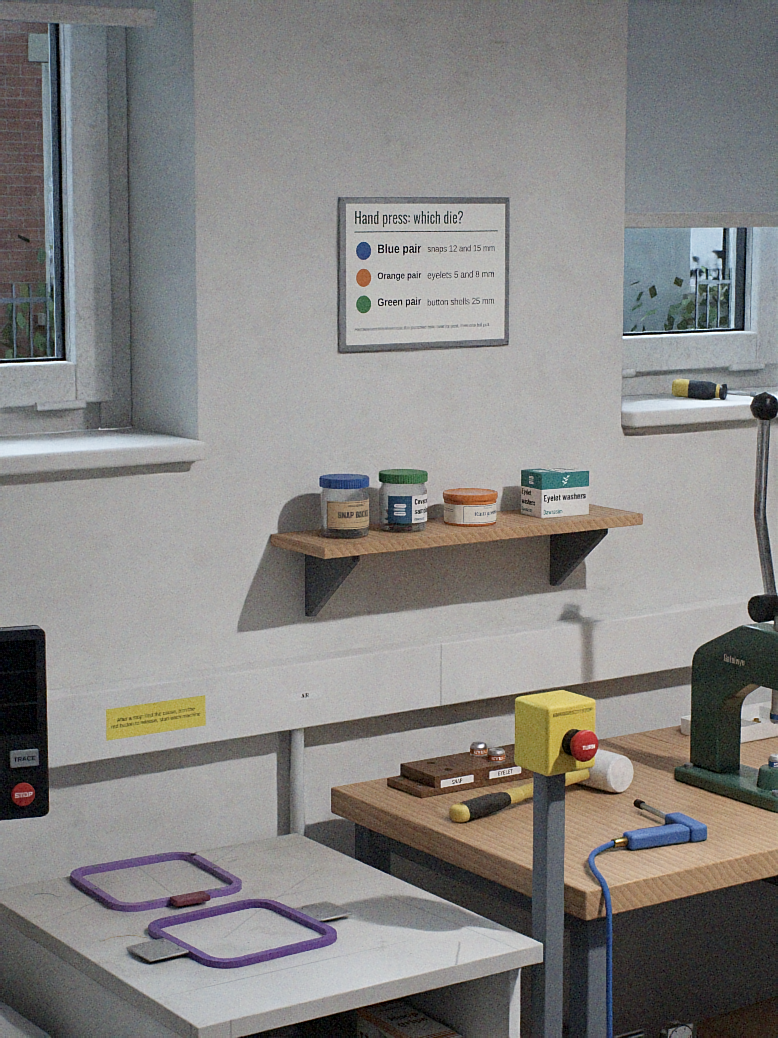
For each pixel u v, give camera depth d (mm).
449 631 3425
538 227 3431
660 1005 3782
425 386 3344
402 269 3285
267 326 3171
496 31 3341
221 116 3087
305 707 3229
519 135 3389
